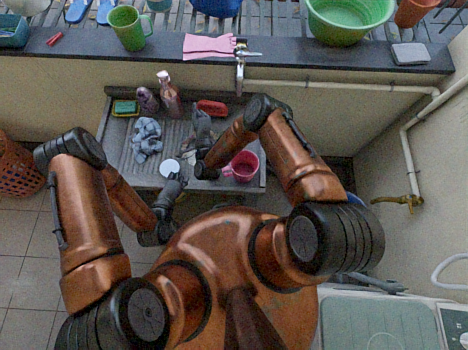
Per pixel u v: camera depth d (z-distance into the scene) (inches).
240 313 9.65
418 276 42.48
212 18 91.75
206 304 18.65
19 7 39.12
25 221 66.09
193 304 16.78
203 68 39.88
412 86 39.77
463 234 34.64
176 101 40.60
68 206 15.01
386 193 52.48
